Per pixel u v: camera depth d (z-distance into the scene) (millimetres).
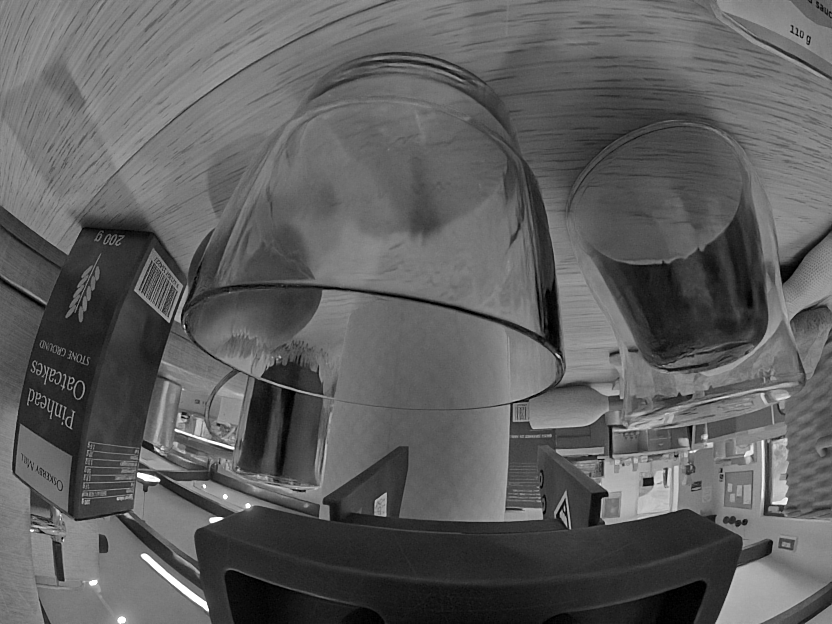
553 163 100
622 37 52
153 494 4726
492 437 179
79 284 131
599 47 58
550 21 55
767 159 62
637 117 74
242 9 55
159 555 2582
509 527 62
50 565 216
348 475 169
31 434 93
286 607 52
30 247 165
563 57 64
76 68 53
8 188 95
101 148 92
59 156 89
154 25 51
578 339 238
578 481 74
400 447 141
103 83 64
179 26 55
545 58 66
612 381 343
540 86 74
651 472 4230
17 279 152
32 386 103
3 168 79
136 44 55
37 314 180
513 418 438
